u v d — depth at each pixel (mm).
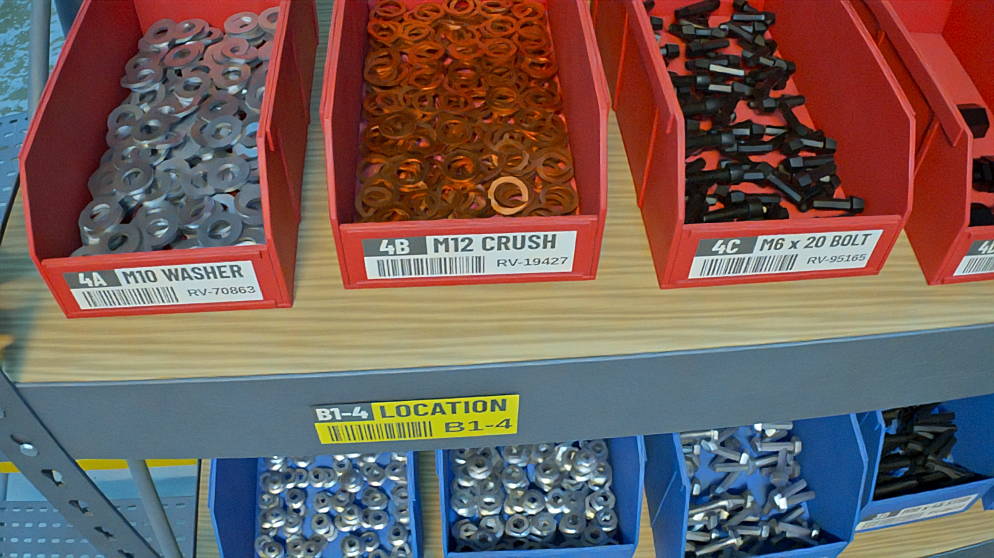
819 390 389
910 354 371
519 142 401
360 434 378
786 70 436
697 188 379
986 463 669
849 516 621
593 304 368
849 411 411
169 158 397
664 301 369
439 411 367
